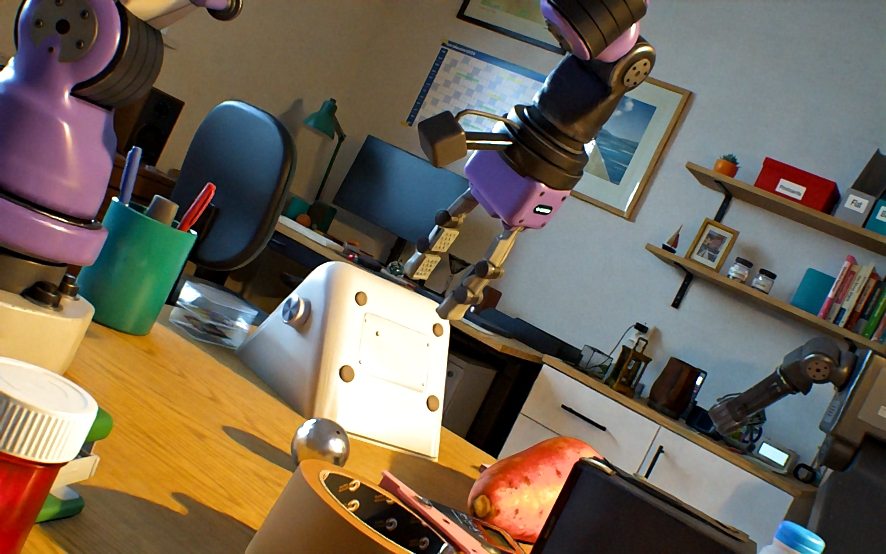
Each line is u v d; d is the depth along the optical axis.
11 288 0.632
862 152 3.555
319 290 0.942
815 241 3.573
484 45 4.356
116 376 0.743
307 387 0.905
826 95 3.649
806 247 3.583
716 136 3.809
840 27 3.671
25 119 0.613
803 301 3.506
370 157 4.208
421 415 0.970
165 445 0.646
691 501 3.058
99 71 0.624
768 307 3.567
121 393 0.708
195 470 0.627
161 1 0.634
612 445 3.202
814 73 3.684
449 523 0.537
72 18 0.618
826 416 2.633
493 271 0.719
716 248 3.619
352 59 4.604
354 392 0.918
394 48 4.573
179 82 3.868
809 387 2.642
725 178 3.523
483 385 3.529
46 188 0.623
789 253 3.606
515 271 4.089
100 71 0.624
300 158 4.597
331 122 3.997
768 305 3.489
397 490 0.562
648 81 3.953
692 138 3.850
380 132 4.522
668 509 0.658
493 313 3.763
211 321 1.016
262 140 2.891
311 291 0.950
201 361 0.917
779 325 3.576
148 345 0.880
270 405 0.880
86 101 0.646
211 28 3.885
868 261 3.480
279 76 4.279
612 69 0.647
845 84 3.626
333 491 0.515
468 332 3.238
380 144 4.205
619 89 0.659
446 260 4.245
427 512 0.529
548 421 3.315
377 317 0.954
